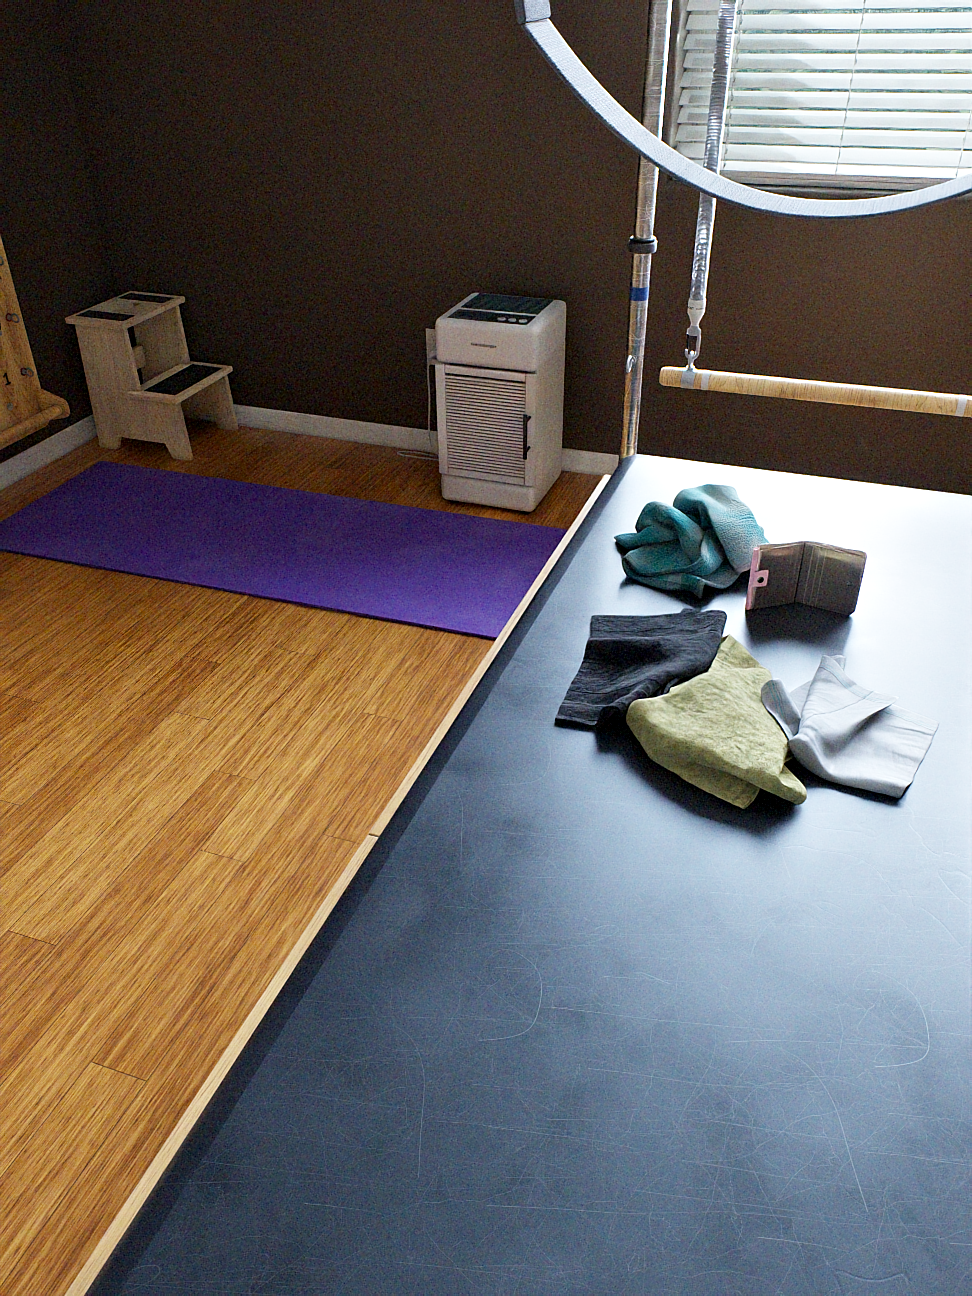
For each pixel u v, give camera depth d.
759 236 2.847
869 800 1.108
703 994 0.905
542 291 3.131
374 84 2.991
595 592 1.473
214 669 2.475
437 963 0.935
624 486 1.764
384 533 3.026
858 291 2.834
